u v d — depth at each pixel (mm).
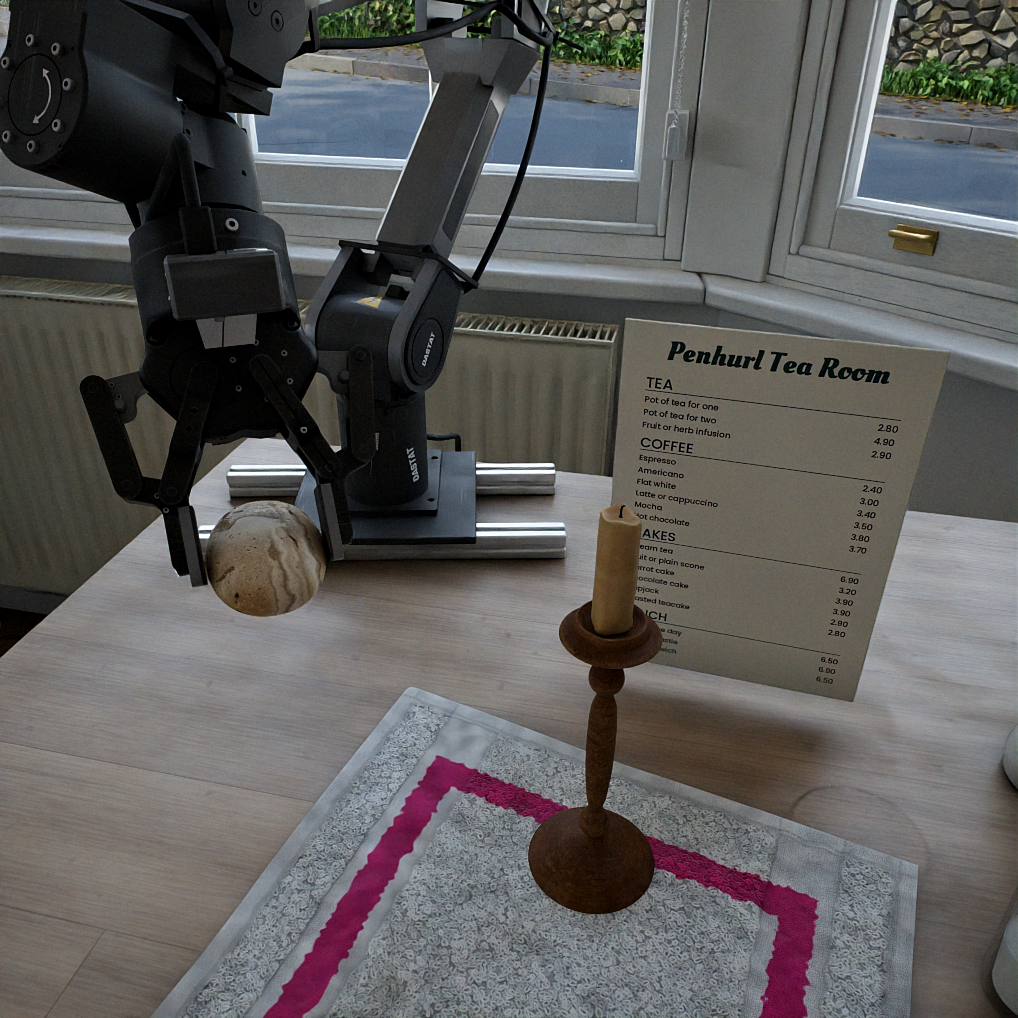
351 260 617
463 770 461
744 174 1101
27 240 1324
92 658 542
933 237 989
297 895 396
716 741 487
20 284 1350
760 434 437
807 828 431
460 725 490
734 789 457
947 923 392
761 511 457
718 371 427
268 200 1324
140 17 367
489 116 631
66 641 556
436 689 521
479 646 557
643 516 479
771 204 1093
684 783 461
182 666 537
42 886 403
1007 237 937
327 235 1288
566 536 636
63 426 1422
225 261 331
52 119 355
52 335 1339
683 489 464
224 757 473
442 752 472
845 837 432
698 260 1174
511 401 1229
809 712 508
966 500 1047
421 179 613
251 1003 353
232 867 413
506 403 1229
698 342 423
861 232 1051
